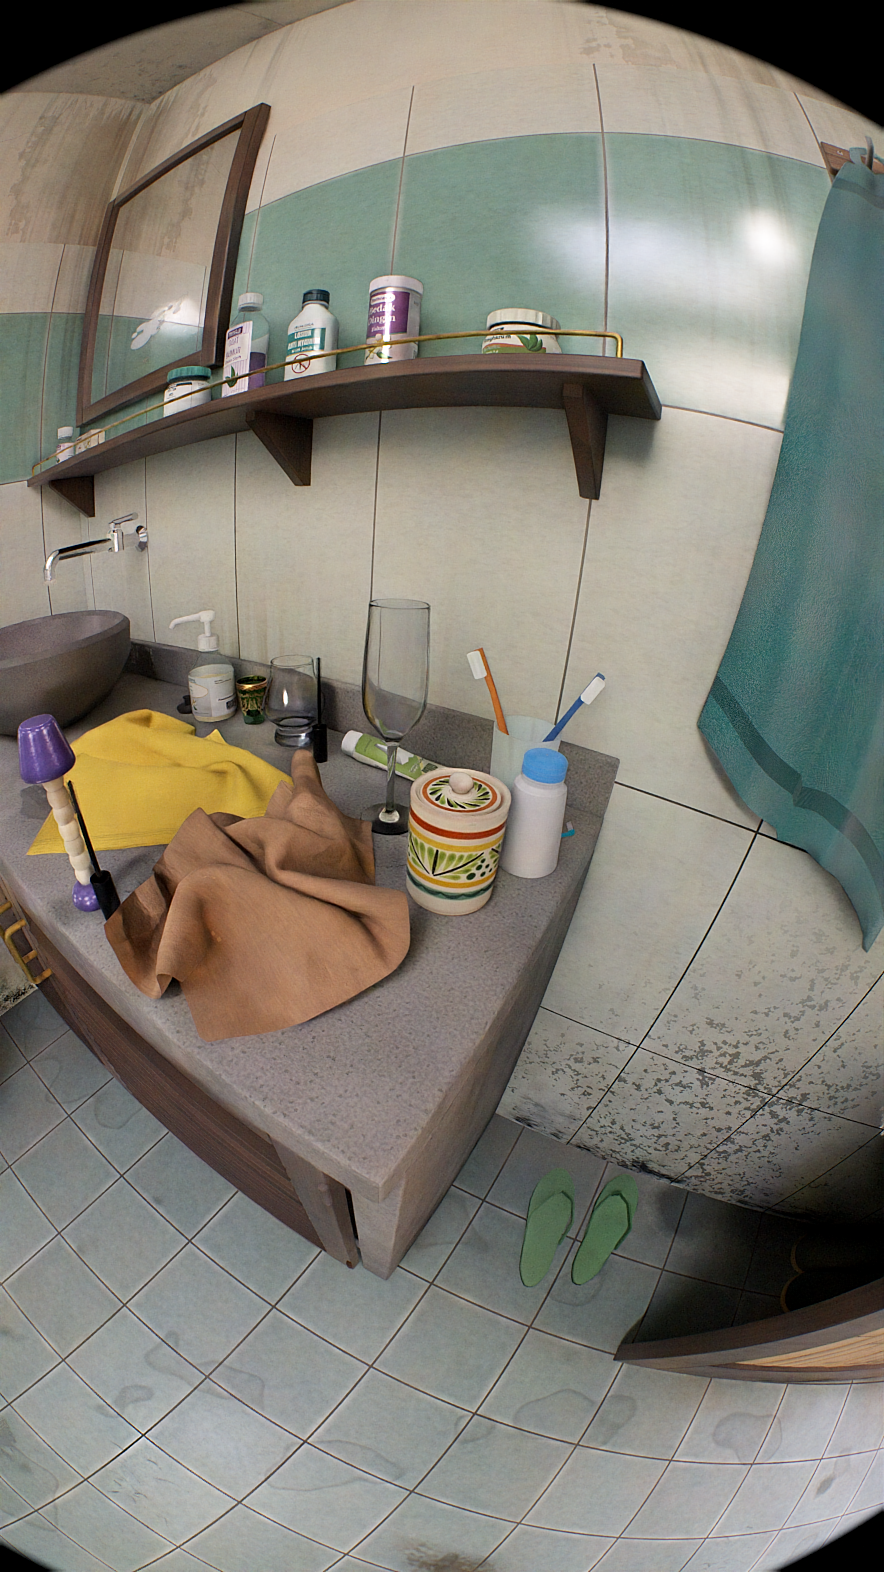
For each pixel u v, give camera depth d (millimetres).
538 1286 654
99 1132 827
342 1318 595
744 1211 724
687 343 286
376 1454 360
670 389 322
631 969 642
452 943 388
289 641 695
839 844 374
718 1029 604
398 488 510
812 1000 507
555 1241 721
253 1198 642
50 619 780
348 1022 322
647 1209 769
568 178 209
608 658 488
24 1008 1043
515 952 383
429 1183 440
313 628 663
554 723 553
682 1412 369
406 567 555
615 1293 624
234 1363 486
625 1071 731
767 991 540
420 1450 370
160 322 502
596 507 420
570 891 487
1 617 776
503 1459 347
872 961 442
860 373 191
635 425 359
